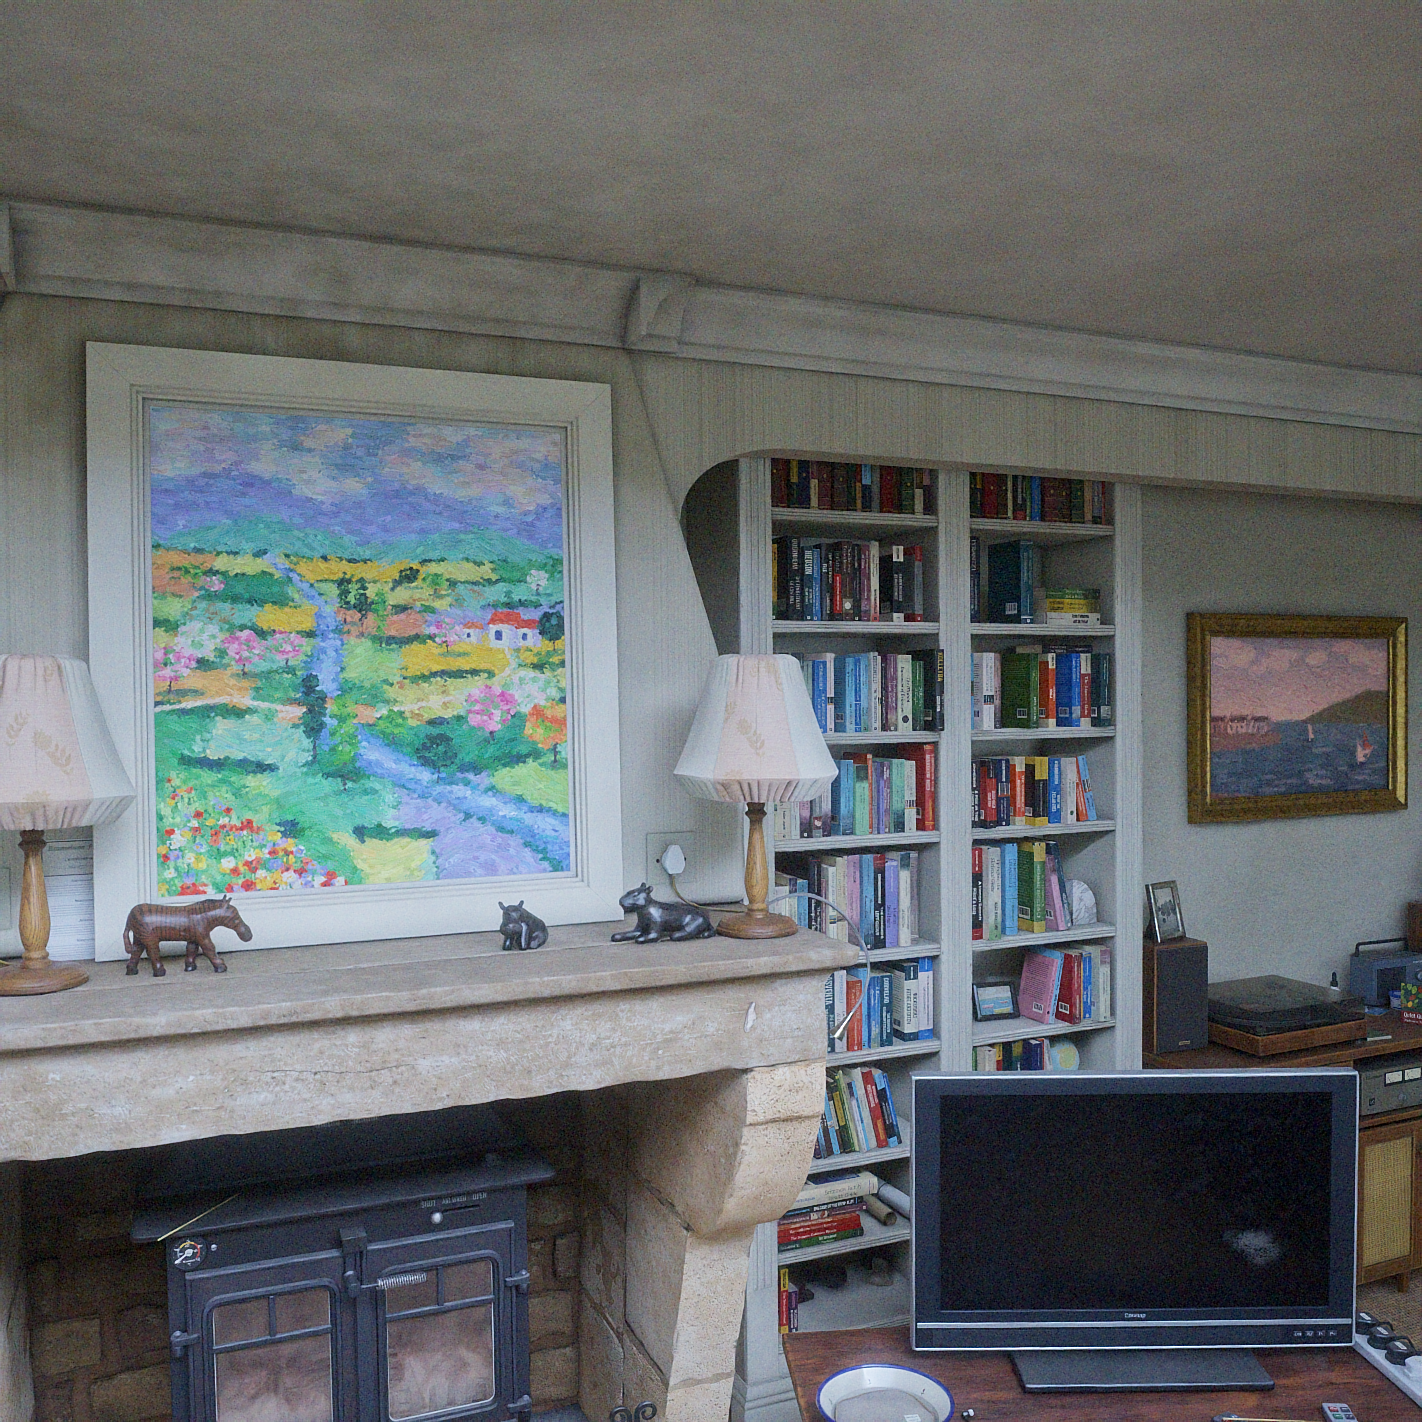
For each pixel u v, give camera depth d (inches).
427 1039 81.55
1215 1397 97.30
